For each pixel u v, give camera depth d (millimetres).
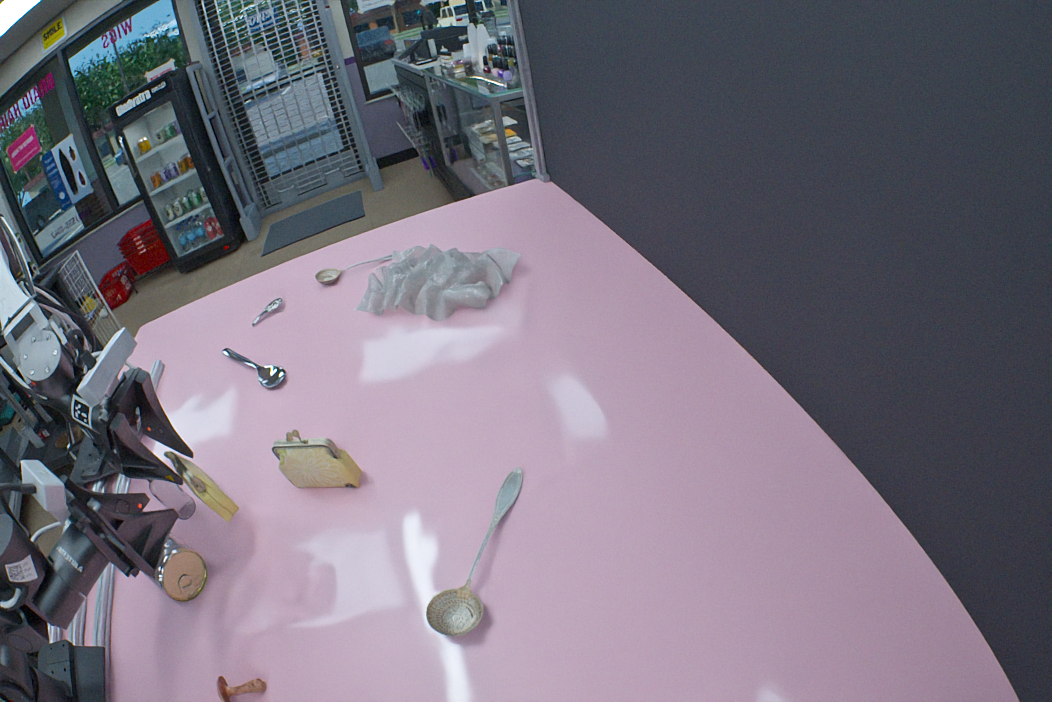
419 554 453
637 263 794
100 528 308
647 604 373
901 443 344
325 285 922
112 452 363
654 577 393
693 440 506
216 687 324
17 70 1835
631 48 581
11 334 320
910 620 265
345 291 887
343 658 363
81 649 302
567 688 323
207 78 2868
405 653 366
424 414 610
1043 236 152
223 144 3232
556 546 440
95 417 360
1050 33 81
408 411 618
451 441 568
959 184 219
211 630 381
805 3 285
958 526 265
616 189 810
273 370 729
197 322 921
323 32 3065
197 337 870
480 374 651
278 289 952
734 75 422
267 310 880
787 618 322
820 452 449
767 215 466
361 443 586
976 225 214
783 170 415
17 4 1125
